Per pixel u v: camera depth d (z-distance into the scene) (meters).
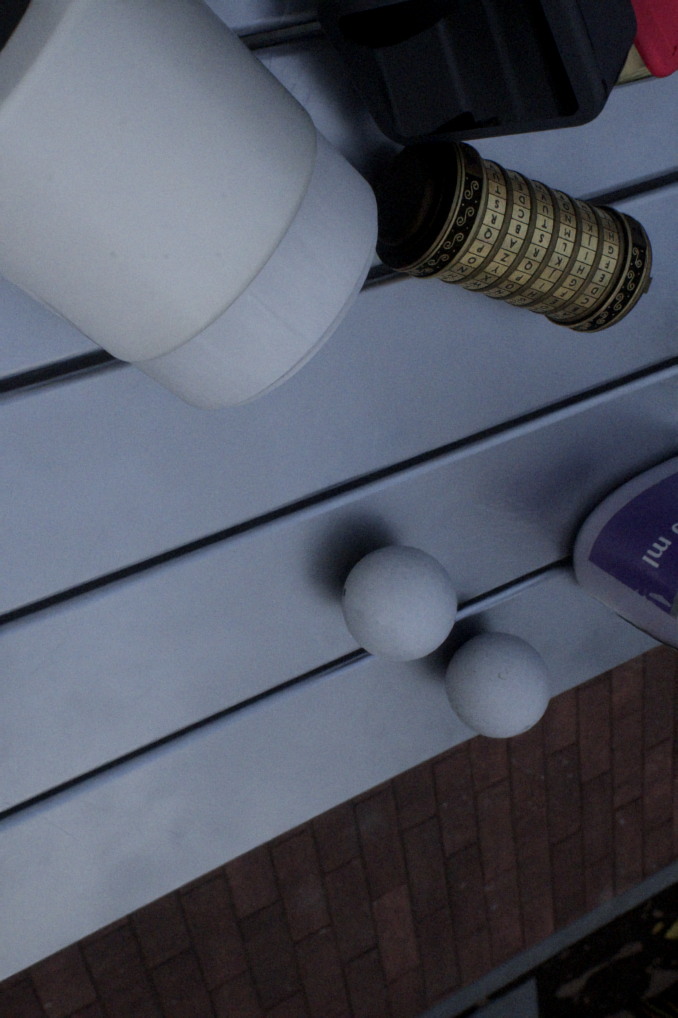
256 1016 1.605
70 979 1.390
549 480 0.414
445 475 0.387
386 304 0.344
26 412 0.302
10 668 0.334
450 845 1.662
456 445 0.390
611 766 1.789
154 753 0.378
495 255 0.310
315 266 0.239
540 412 0.404
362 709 0.418
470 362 0.371
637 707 1.749
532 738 1.652
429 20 0.261
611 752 1.772
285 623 0.380
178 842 0.400
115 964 1.418
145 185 0.213
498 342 0.373
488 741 1.603
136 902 0.402
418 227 0.299
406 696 0.427
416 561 0.361
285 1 0.289
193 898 1.439
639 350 0.408
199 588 0.356
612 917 1.982
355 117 0.312
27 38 0.204
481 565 0.416
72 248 0.219
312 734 0.410
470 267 0.312
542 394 0.394
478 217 0.298
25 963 0.388
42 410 0.304
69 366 0.309
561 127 0.273
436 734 0.445
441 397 0.371
